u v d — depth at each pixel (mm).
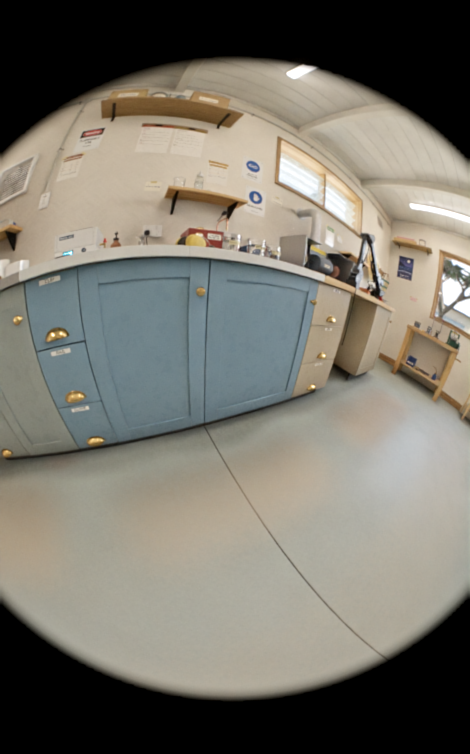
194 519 585
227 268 615
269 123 446
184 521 570
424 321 1776
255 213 989
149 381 704
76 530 390
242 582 370
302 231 1211
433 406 1413
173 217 809
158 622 180
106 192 517
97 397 610
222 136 503
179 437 962
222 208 891
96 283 432
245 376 937
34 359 406
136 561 379
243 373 920
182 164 593
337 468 828
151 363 673
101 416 653
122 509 552
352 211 1391
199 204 820
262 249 691
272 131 518
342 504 638
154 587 306
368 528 499
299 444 985
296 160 860
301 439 1020
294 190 943
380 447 940
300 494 708
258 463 862
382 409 1327
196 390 828
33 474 497
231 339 791
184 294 604
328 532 527
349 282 1094
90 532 412
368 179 915
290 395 1205
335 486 731
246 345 844
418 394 1652
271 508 650
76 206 470
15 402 403
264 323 829
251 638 156
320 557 433
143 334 605
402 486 650
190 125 367
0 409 351
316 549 468
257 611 261
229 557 458
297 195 993
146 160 482
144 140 358
